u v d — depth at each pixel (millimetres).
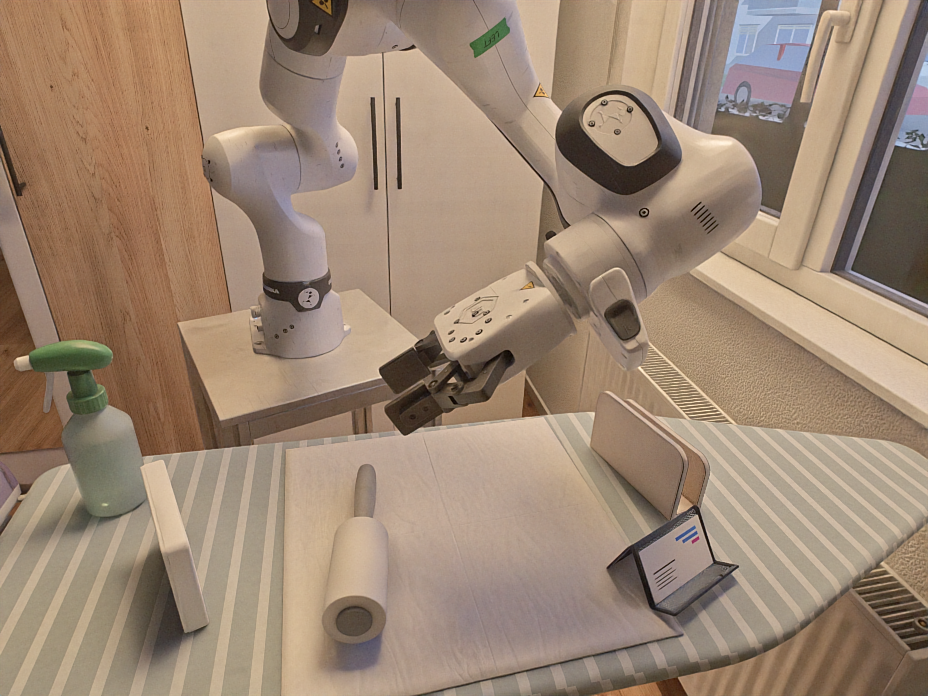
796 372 1035
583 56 1779
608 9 1606
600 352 1523
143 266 1602
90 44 1352
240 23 1396
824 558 603
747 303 1101
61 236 1524
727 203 466
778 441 780
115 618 518
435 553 592
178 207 1553
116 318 1651
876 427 886
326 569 569
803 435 794
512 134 640
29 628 506
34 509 630
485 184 1701
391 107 1552
